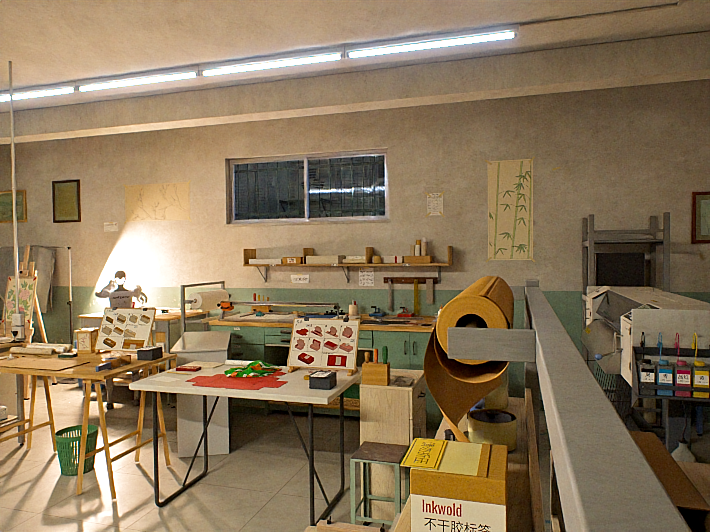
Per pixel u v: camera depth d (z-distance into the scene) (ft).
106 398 17.948
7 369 10.786
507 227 16.151
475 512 1.812
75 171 20.831
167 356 11.973
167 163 19.594
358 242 17.547
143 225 19.985
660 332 8.172
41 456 12.811
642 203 15.062
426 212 16.859
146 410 16.507
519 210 16.034
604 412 0.854
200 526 9.427
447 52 13.047
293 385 9.631
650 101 14.924
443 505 1.843
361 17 11.052
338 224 17.730
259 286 18.654
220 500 10.414
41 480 11.438
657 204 14.953
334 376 9.492
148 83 15.142
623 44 12.435
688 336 8.188
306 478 11.386
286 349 17.144
